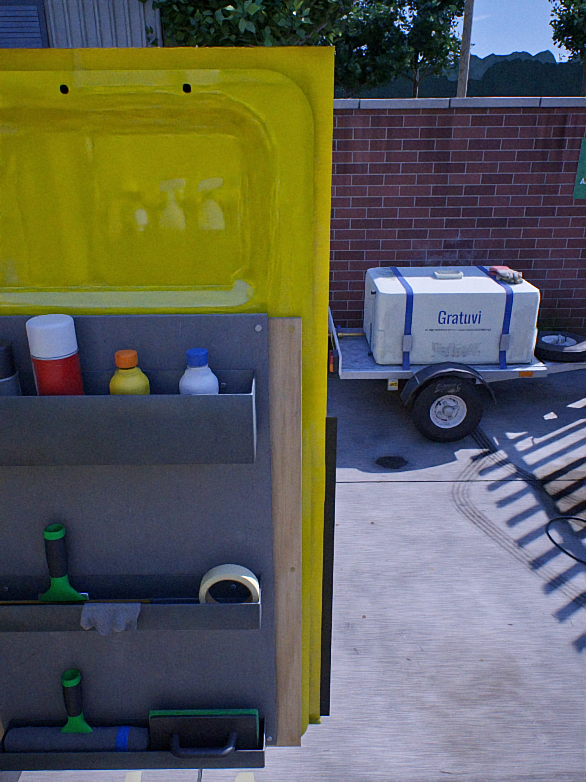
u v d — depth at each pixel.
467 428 3.676
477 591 2.556
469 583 2.601
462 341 3.738
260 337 0.926
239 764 1.175
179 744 1.165
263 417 0.977
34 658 1.168
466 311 3.666
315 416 1.099
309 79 0.870
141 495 1.031
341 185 4.373
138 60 0.857
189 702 1.215
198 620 1.039
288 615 1.146
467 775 1.841
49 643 1.154
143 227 0.915
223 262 0.936
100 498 1.033
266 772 1.855
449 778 1.833
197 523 1.053
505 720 2.009
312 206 0.876
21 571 1.090
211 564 1.087
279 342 0.941
